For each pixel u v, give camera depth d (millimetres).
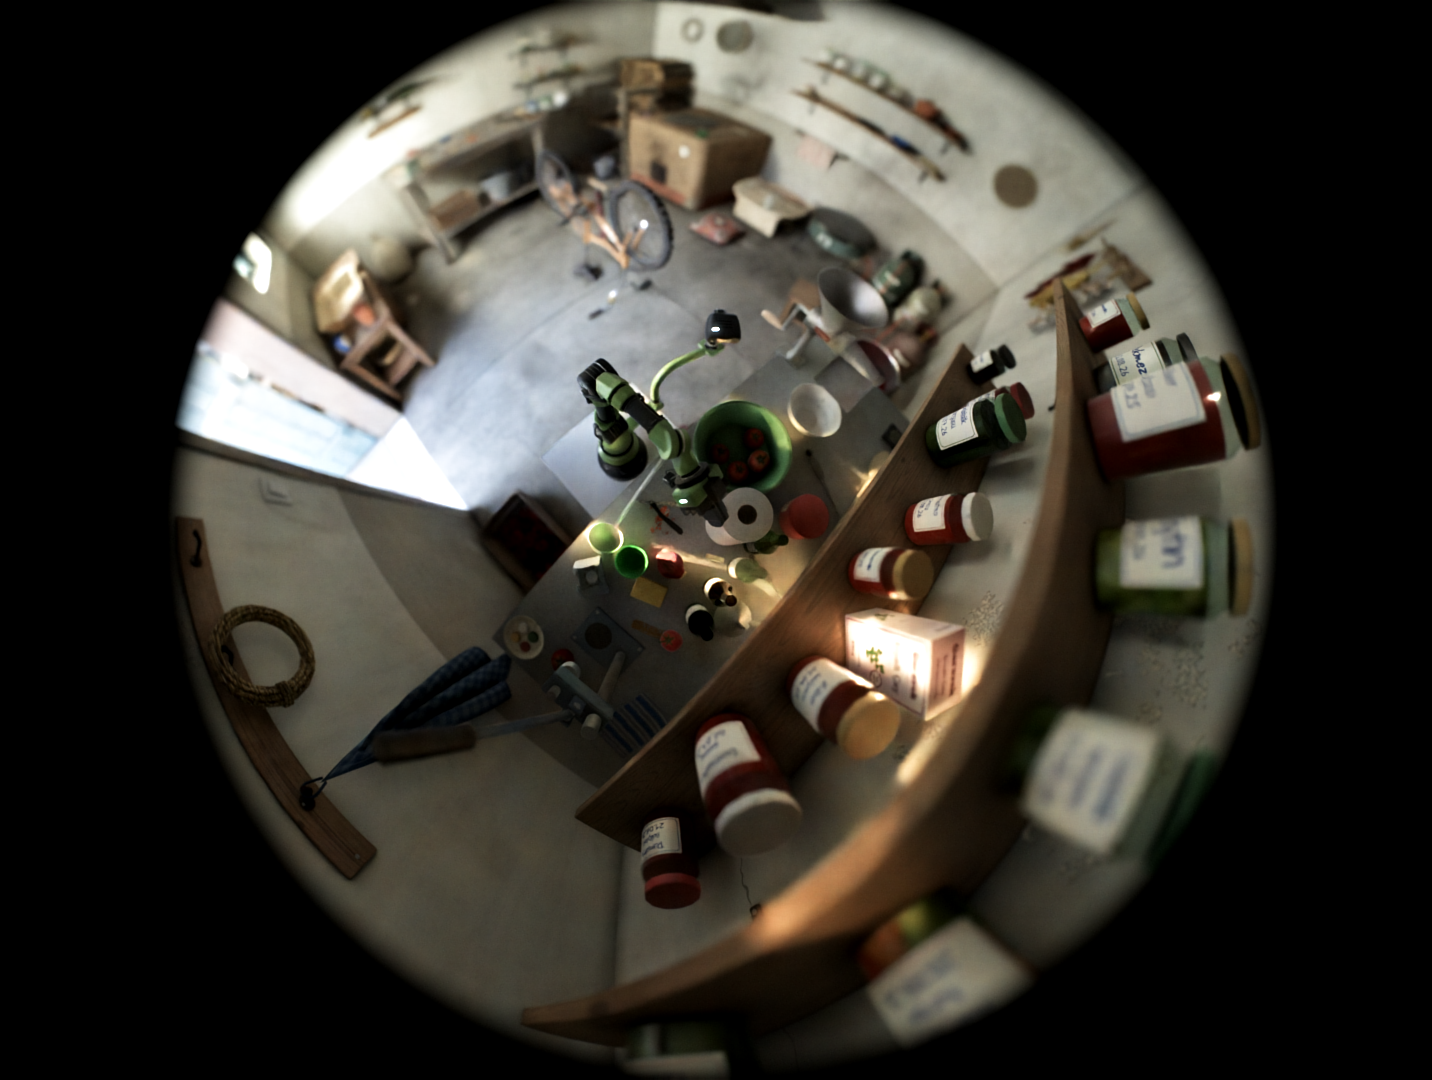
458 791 326
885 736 264
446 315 1383
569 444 964
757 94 1017
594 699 440
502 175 1093
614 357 1629
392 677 386
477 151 753
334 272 625
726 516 571
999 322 1053
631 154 1483
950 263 1541
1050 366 508
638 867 402
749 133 1310
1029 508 382
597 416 647
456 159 700
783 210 1715
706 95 1143
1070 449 148
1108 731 60
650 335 1688
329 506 454
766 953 67
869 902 81
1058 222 674
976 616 359
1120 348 274
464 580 915
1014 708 108
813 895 85
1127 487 210
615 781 344
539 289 1550
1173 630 94
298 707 156
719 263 1854
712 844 359
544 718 325
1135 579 104
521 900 221
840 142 1177
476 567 1061
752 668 401
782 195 1734
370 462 1215
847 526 451
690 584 826
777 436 860
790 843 292
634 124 1171
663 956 189
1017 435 337
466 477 1389
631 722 748
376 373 1209
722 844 199
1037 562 132
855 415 996
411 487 1294
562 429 1535
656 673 784
